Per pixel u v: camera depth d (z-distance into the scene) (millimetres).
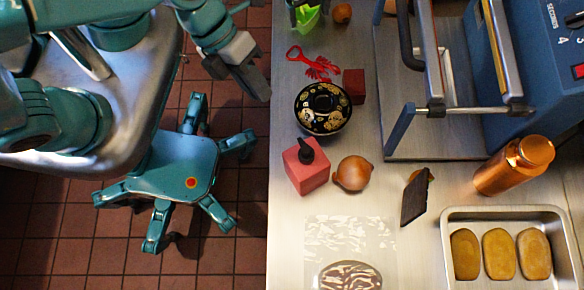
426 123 977
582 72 648
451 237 884
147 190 1621
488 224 907
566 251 831
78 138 829
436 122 977
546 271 850
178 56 1034
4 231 1850
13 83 636
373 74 1059
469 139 958
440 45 1054
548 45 699
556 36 690
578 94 651
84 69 912
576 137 889
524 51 773
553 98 684
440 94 738
